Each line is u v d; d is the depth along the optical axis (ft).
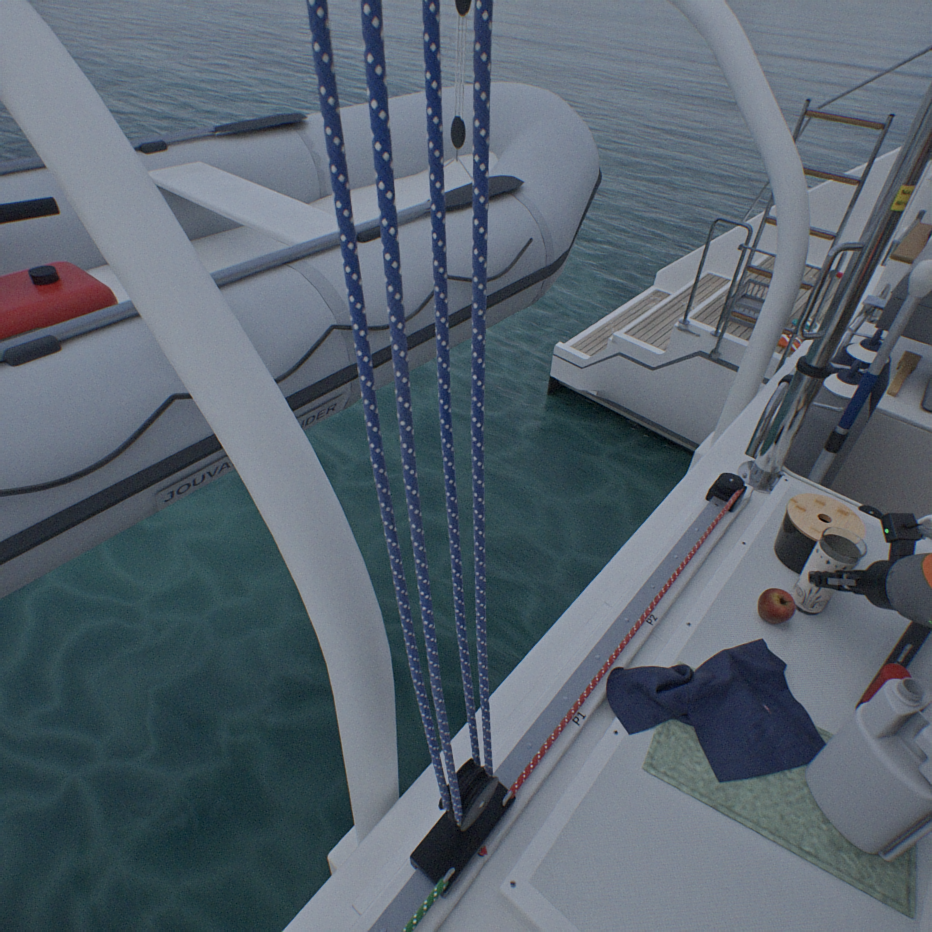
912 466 6.977
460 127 8.193
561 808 2.846
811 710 3.277
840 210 14.652
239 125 7.757
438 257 1.394
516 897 2.573
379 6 0.903
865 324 8.463
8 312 4.563
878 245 3.665
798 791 2.941
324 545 2.417
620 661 3.497
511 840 2.866
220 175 6.929
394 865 2.765
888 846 2.693
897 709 2.432
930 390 7.223
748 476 4.904
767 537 4.230
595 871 2.657
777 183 6.045
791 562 3.977
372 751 3.143
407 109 8.744
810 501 4.004
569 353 14.901
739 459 5.105
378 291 5.119
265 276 4.755
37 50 2.115
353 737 3.053
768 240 15.894
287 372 4.487
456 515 1.836
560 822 2.801
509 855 2.819
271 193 6.565
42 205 4.731
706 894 2.614
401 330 1.211
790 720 3.185
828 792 2.810
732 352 12.031
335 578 2.467
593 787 2.920
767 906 2.593
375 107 0.977
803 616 3.741
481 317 1.401
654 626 3.709
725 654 3.381
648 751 3.050
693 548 3.964
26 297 4.730
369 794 3.452
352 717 2.924
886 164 13.724
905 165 3.407
